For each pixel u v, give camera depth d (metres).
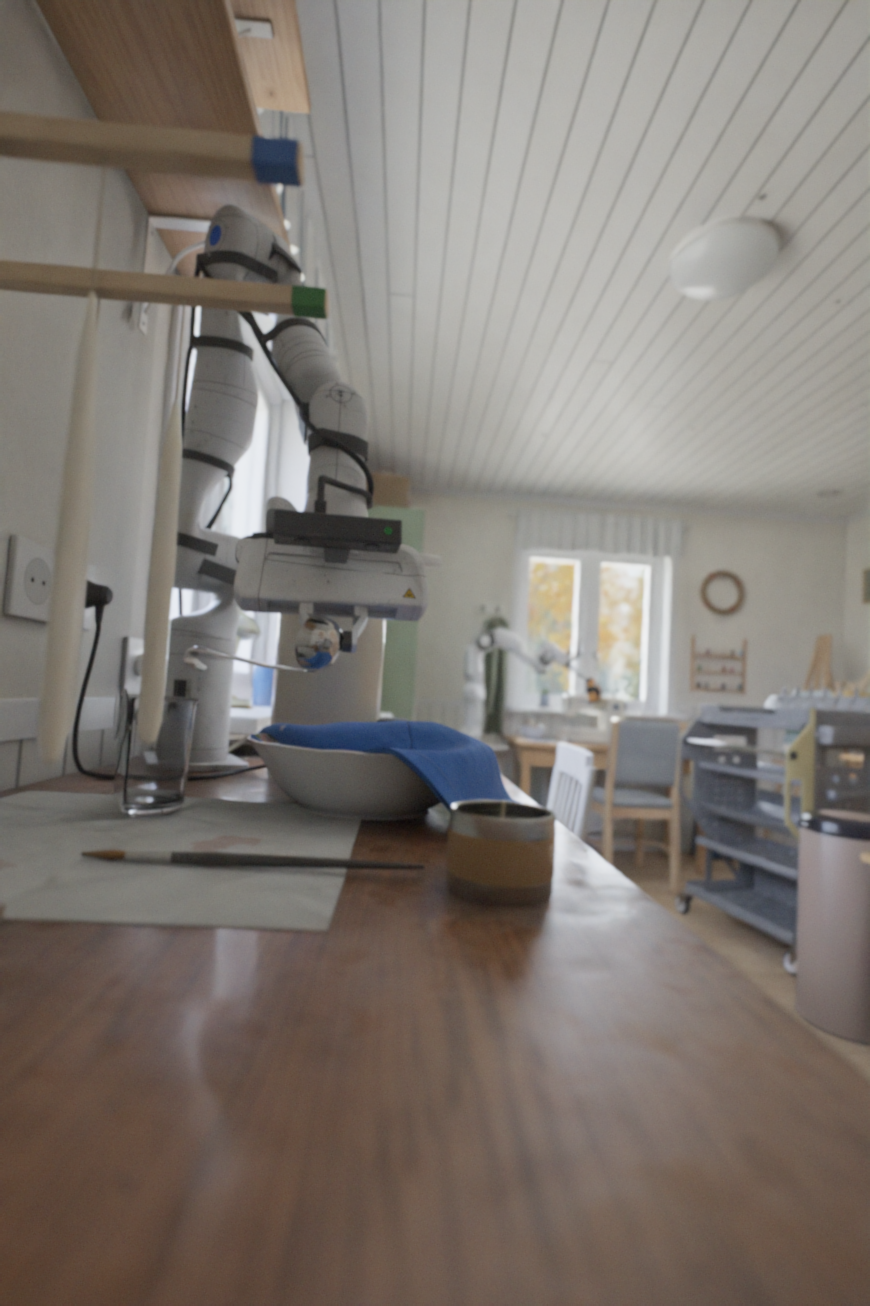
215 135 0.310
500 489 4.397
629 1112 0.190
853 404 2.924
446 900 0.375
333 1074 0.200
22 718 0.679
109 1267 0.131
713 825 3.087
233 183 0.834
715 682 4.465
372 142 1.671
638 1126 0.184
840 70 1.417
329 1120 0.179
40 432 0.691
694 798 3.066
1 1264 0.130
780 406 2.982
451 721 4.373
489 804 0.436
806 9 1.298
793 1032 0.243
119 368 0.864
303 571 0.655
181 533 0.856
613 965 0.296
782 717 2.593
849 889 1.989
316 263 1.927
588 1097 0.196
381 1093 0.192
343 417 0.724
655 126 1.579
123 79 0.697
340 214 1.931
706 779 3.088
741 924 2.975
